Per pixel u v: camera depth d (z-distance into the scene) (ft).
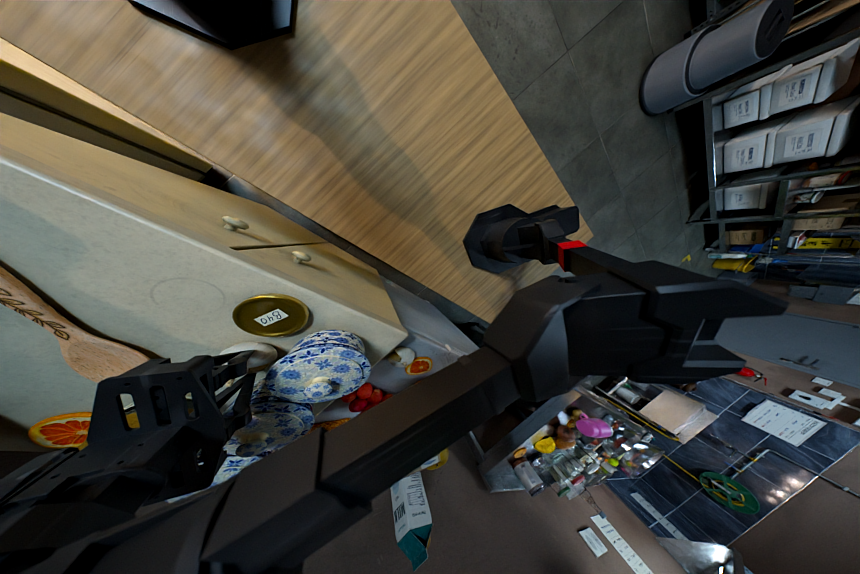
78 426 0.780
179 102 0.799
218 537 0.195
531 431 2.890
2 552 0.260
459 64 1.034
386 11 0.878
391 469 0.273
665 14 3.710
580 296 0.307
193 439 0.476
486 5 2.863
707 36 3.407
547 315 0.295
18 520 0.266
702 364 0.337
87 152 0.864
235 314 0.771
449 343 1.979
